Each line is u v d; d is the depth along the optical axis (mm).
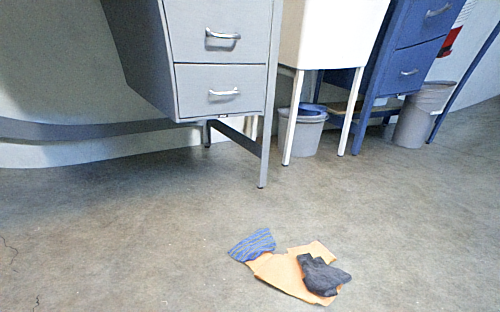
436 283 1213
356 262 1269
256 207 1530
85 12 1483
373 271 1235
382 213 1585
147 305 1016
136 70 1390
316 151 2159
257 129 2240
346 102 2402
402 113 2324
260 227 1404
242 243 1268
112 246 1224
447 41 2520
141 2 1092
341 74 2045
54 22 1464
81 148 1717
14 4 1425
